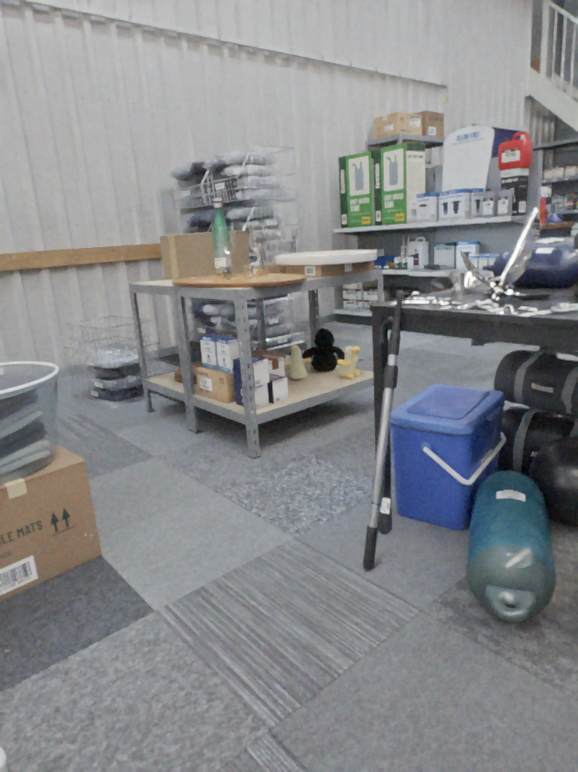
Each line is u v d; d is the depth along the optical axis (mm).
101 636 1366
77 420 3108
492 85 7269
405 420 1713
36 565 1584
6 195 3771
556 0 8146
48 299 4031
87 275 4220
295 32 5105
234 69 4755
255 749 1036
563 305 1234
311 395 2591
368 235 5779
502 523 1371
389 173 5003
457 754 999
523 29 7549
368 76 5799
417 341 4621
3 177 3742
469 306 1377
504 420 2047
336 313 5860
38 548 1581
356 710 1106
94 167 4123
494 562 1268
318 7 5219
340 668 1215
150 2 4194
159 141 4420
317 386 2737
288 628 1349
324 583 1513
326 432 2657
